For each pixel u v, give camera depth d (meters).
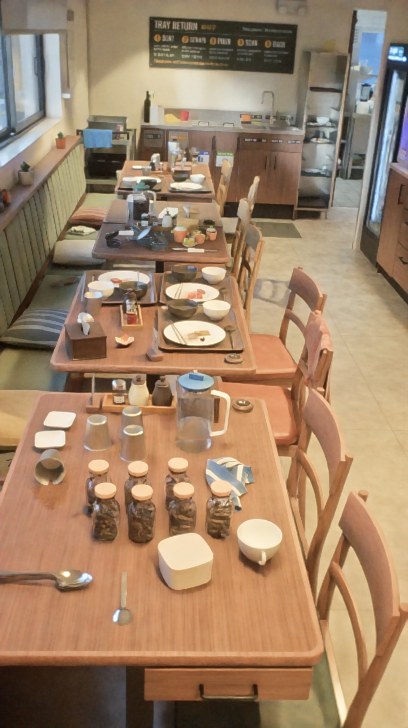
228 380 2.960
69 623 1.311
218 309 2.761
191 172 5.404
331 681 1.564
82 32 6.655
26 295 3.691
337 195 8.602
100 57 7.095
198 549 1.433
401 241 5.152
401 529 2.765
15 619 1.313
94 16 6.929
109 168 6.374
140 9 6.919
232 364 2.368
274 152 6.983
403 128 5.253
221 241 3.759
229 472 1.760
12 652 1.244
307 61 6.841
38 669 2.082
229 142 6.924
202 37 7.038
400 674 2.131
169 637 1.292
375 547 1.497
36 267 3.841
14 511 1.602
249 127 7.064
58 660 1.246
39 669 2.082
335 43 7.124
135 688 1.588
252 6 6.946
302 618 1.351
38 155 4.626
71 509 1.619
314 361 2.510
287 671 1.278
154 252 3.513
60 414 1.981
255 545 1.519
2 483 2.146
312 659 1.272
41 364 2.938
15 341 3.015
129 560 1.474
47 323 3.064
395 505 2.906
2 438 2.270
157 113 6.802
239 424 2.009
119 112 7.333
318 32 7.073
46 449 1.842
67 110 5.843
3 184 3.681
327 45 6.838
